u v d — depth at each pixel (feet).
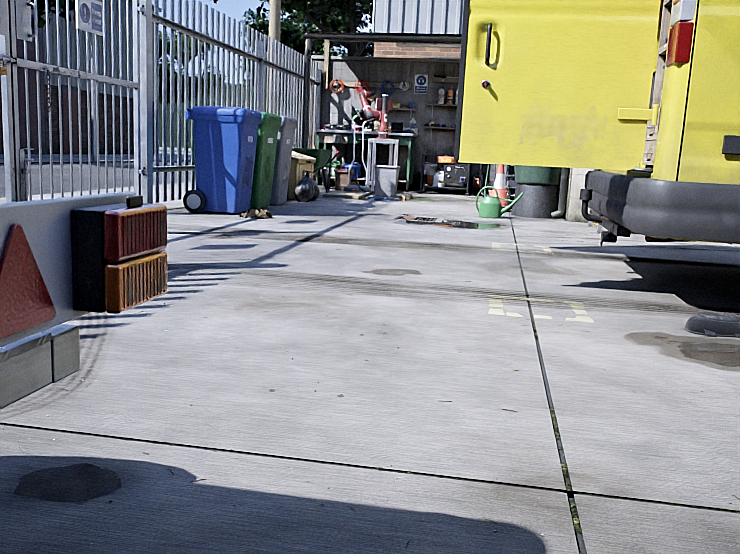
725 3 8.688
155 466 4.389
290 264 12.139
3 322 1.997
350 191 31.947
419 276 11.553
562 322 8.769
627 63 9.549
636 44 9.493
